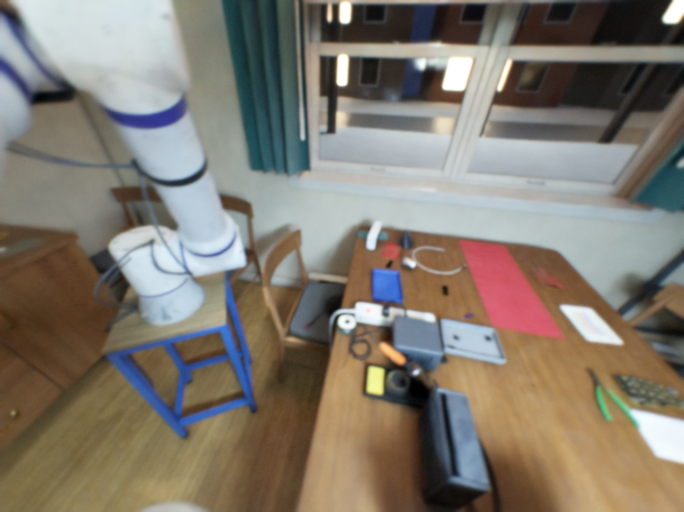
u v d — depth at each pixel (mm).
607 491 519
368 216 1537
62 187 1428
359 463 539
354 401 639
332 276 1867
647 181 1097
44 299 1060
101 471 1089
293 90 1137
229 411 1287
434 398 520
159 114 369
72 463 1109
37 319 1047
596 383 692
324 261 1816
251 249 1699
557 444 580
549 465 549
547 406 646
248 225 1619
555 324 863
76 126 1454
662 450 579
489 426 604
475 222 1431
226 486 1059
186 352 1545
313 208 1578
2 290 936
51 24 263
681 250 1314
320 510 480
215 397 1340
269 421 1256
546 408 642
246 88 1152
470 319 868
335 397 646
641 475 542
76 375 1223
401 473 528
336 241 1692
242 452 1153
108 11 273
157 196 1702
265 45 1013
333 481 514
